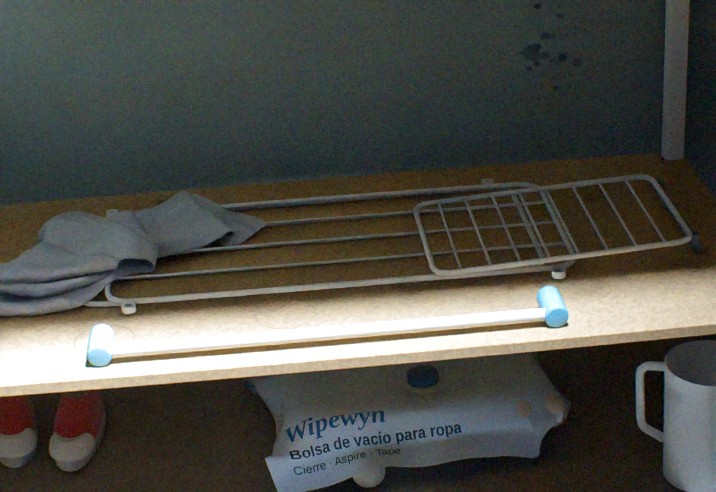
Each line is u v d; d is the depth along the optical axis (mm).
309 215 2176
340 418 2073
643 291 1920
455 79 2274
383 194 2198
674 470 2021
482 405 2105
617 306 1886
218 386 2336
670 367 2027
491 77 2278
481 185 2209
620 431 2170
